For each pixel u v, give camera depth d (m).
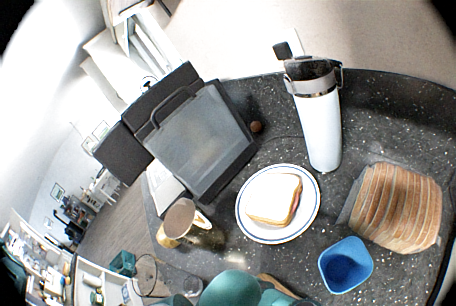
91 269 0.901
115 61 1.241
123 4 0.245
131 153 0.337
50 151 2.142
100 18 0.782
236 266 0.276
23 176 1.002
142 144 0.351
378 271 0.128
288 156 0.414
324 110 0.203
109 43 1.095
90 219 3.704
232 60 0.432
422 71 0.079
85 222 3.729
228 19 0.299
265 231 0.291
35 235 0.890
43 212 2.432
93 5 0.509
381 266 0.130
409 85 0.113
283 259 0.244
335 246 0.146
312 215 0.257
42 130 1.251
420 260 0.077
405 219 0.094
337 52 0.199
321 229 0.245
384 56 0.129
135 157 0.346
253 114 0.574
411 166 0.184
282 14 0.209
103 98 3.424
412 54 0.079
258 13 0.239
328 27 0.172
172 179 0.555
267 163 0.438
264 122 0.561
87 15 0.565
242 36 0.326
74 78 1.352
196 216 0.262
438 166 0.110
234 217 0.369
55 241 2.733
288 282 0.207
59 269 1.180
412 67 0.094
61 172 2.958
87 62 1.191
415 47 0.066
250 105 0.541
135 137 0.336
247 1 0.223
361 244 0.125
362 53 0.161
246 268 0.264
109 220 2.947
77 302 0.440
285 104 0.408
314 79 0.175
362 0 0.084
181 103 0.378
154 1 0.355
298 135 0.448
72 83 1.400
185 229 0.327
